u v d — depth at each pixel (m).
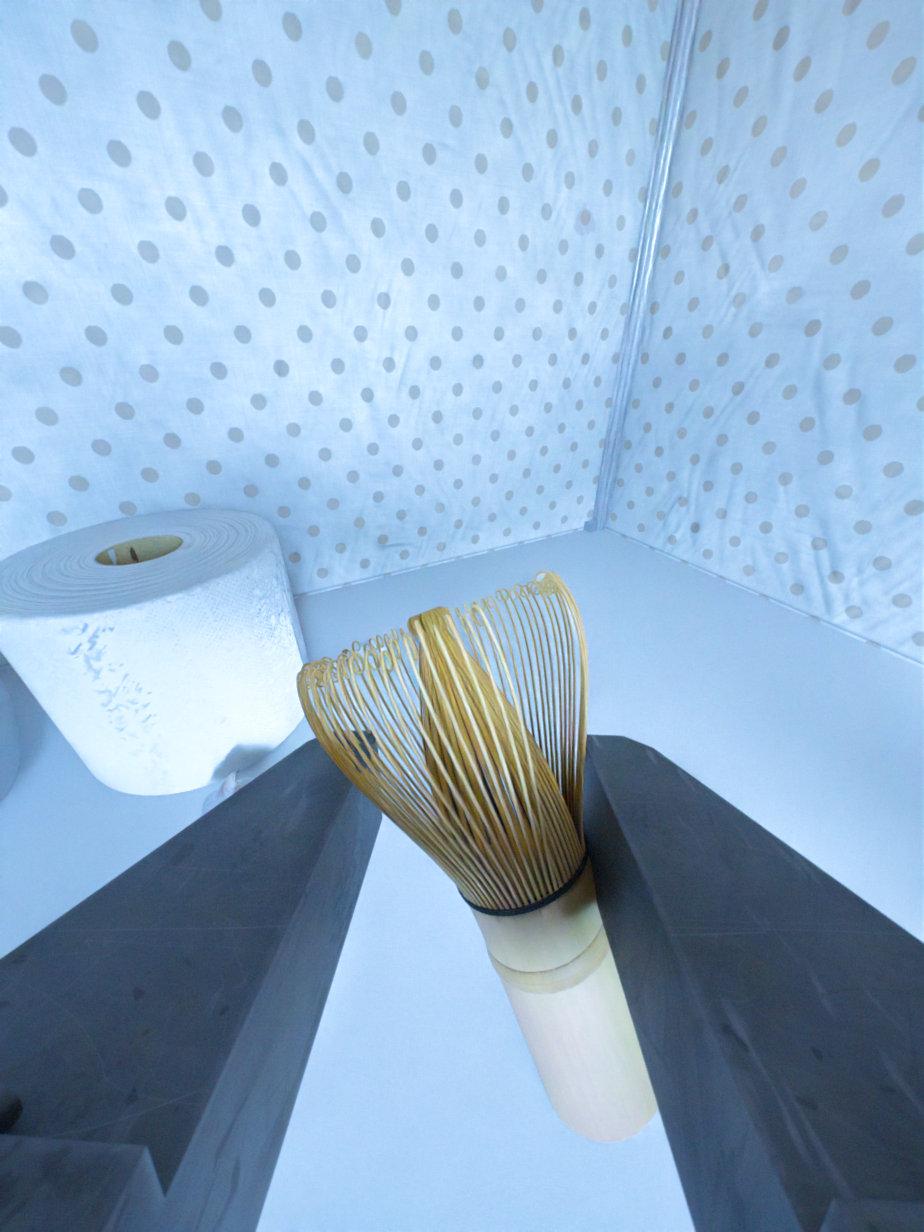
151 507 0.491
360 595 0.635
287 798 0.077
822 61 0.418
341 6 0.376
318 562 0.620
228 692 0.333
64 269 0.374
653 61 0.514
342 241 0.458
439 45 0.419
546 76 0.472
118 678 0.285
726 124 0.502
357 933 0.267
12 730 0.383
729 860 0.062
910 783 0.351
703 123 0.522
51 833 0.324
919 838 0.311
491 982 0.245
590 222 0.572
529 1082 0.210
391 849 0.312
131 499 0.479
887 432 0.452
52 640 0.263
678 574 0.680
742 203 0.510
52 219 0.358
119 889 0.058
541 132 0.495
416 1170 0.187
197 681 0.312
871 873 0.291
